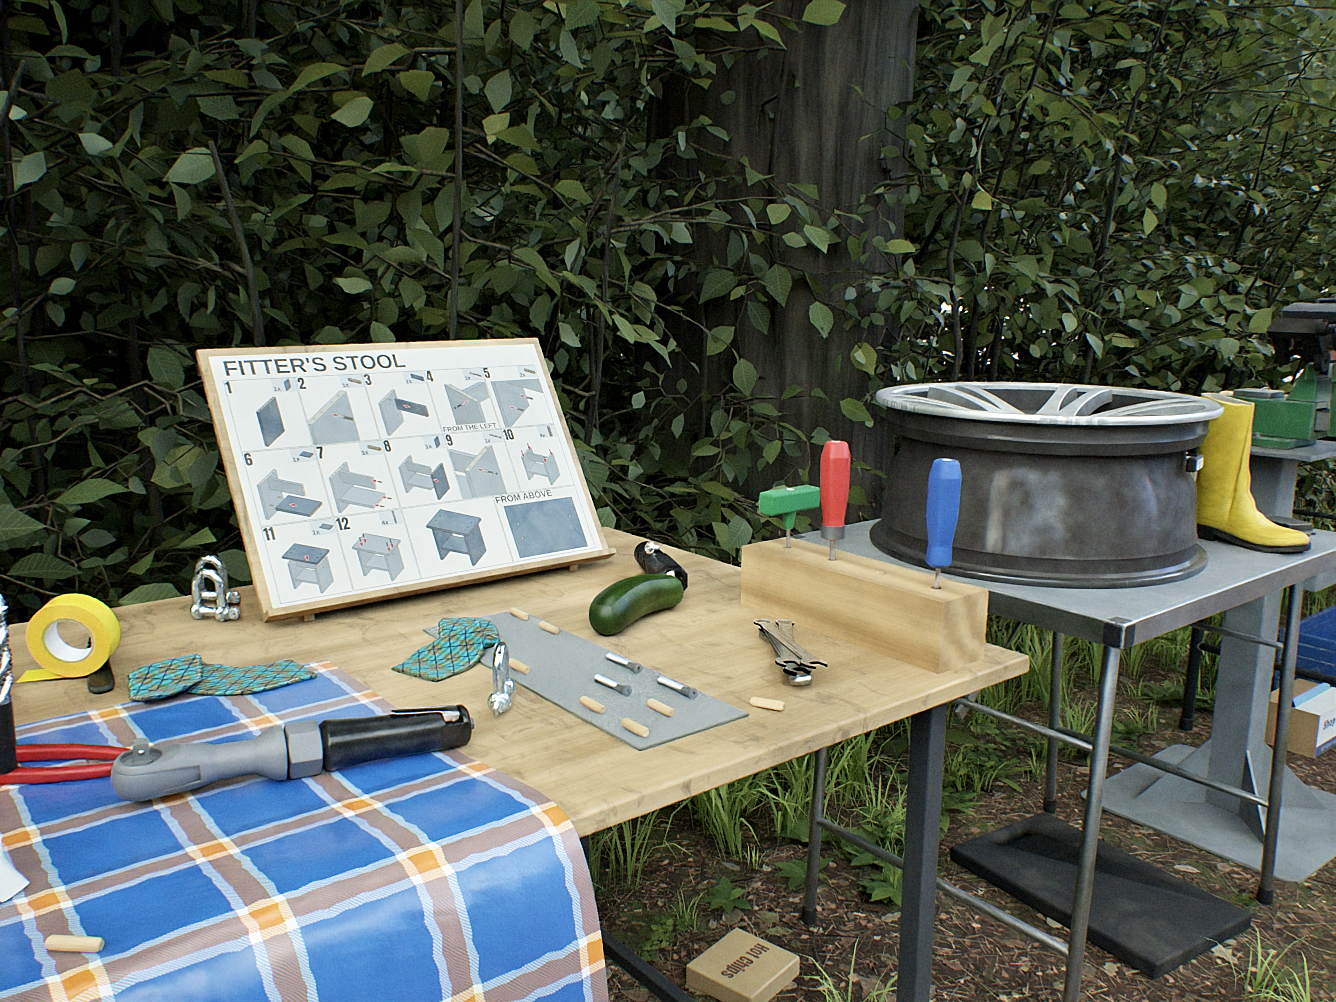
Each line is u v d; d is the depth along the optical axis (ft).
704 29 8.434
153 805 2.508
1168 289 11.514
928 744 3.493
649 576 3.898
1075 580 5.024
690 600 4.132
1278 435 7.150
